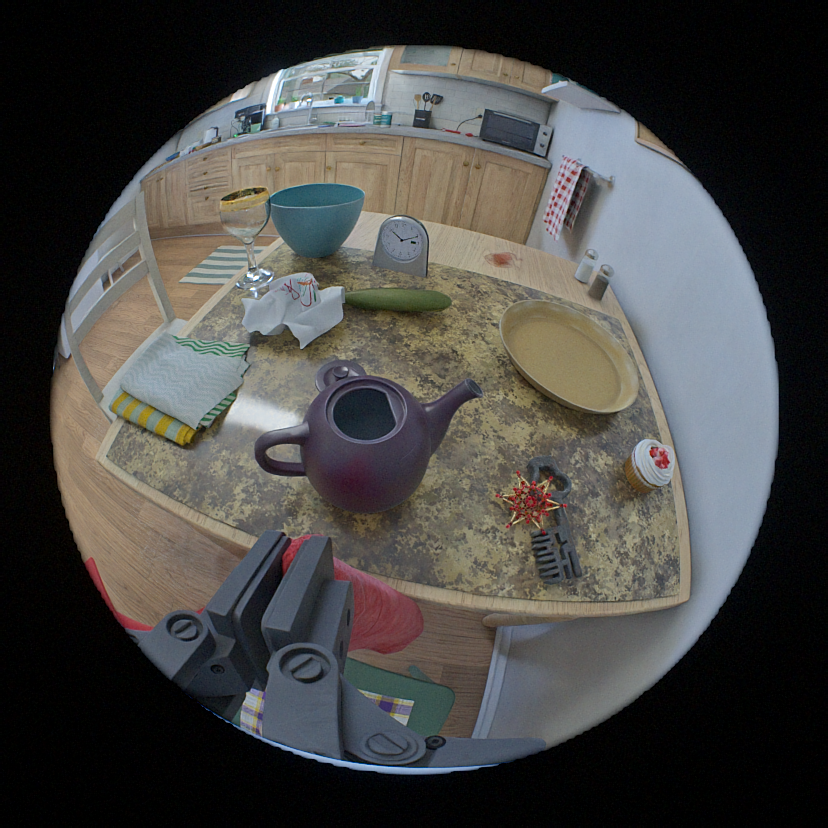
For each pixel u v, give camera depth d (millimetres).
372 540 283
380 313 484
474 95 1499
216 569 840
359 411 332
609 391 443
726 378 309
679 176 338
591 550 296
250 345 412
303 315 424
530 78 1055
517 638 745
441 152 1543
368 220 729
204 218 2032
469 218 1852
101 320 1465
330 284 520
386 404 324
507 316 490
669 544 302
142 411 305
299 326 405
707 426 344
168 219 2018
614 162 665
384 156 1607
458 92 1500
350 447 227
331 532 282
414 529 295
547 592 267
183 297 1647
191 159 1538
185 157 1472
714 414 331
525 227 1811
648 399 459
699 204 306
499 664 749
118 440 289
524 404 409
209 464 301
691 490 351
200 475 291
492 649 811
